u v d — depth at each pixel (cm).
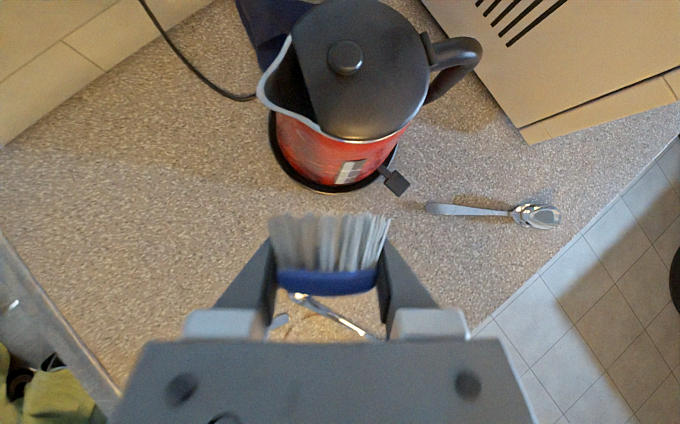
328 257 11.8
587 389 147.1
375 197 46.8
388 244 13.9
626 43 28.3
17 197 41.1
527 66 39.4
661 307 154.1
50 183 41.7
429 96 39.9
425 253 47.2
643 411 150.3
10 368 54.6
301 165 37.7
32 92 37.5
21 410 49.1
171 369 7.7
